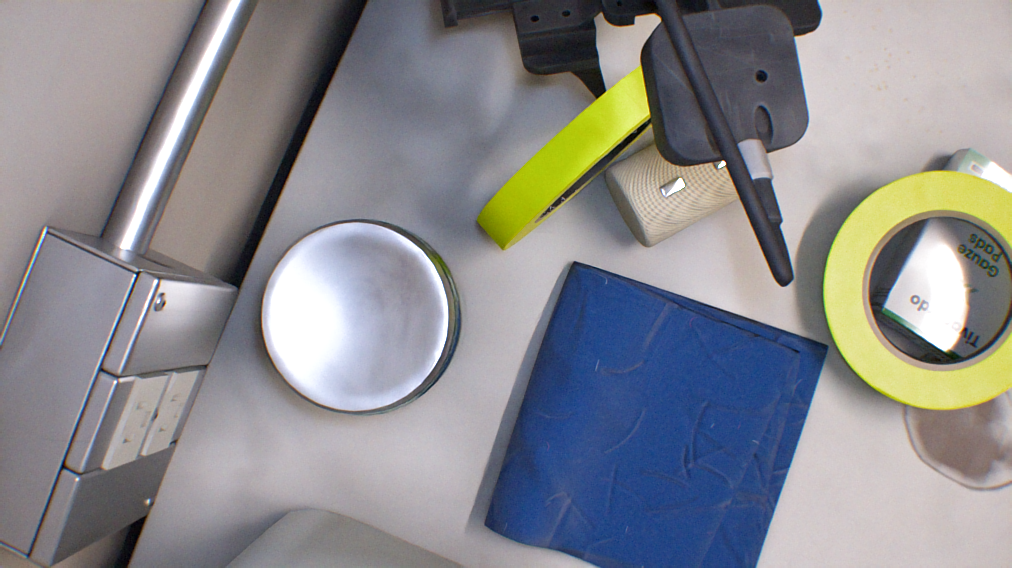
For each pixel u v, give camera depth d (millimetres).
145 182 363
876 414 549
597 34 556
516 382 549
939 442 547
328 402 424
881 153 554
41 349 318
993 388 500
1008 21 557
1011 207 494
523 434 525
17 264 312
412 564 497
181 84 365
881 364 520
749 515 542
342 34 586
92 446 317
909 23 556
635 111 433
